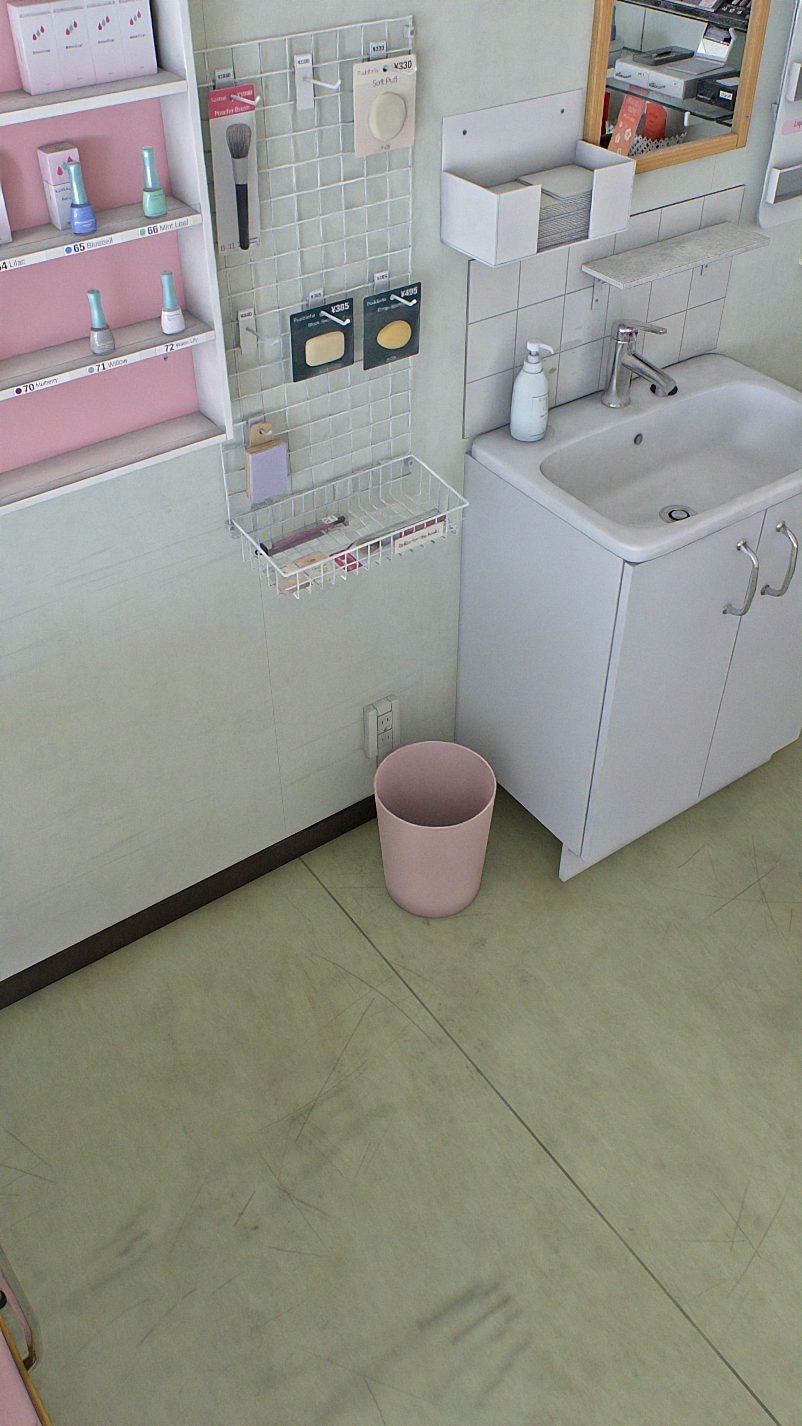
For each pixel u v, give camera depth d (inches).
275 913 87.94
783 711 91.27
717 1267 68.29
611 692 75.19
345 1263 68.67
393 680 87.21
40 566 64.21
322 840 92.55
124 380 60.55
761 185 80.64
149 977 83.74
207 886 87.42
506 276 71.67
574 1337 65.49
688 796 89.78
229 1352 65.03
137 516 66.08
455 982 83.26
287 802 87.92
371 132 59.69
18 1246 69.48
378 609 81.97
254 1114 75.80
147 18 50.05
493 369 75.34
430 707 91.66
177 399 62.99
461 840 81.34
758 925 86.76
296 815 89.41
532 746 85.89
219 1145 74.22
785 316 90.35
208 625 73.67
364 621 81.81
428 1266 68.50
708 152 75.06
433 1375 64.08
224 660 76.13
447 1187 72.07
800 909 87.83
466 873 84.64
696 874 90.44
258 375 65.55
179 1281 67.94
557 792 85.50
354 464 73.30
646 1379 63.83
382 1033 80.22
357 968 84.21
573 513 70.82
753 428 84.51
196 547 69.72
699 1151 73.66
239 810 85.23
